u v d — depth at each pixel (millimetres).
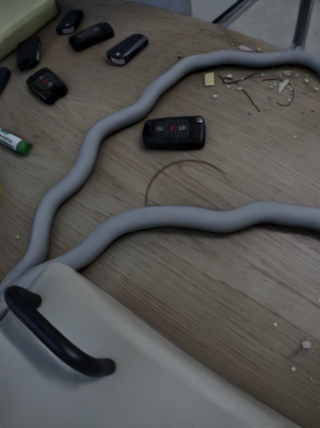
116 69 453
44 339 136
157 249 327
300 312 279
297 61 402
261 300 290
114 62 455
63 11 561
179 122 372
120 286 315
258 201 317
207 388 154
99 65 463
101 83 444
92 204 360
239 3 648
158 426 147
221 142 372
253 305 289
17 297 148
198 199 345
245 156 360
